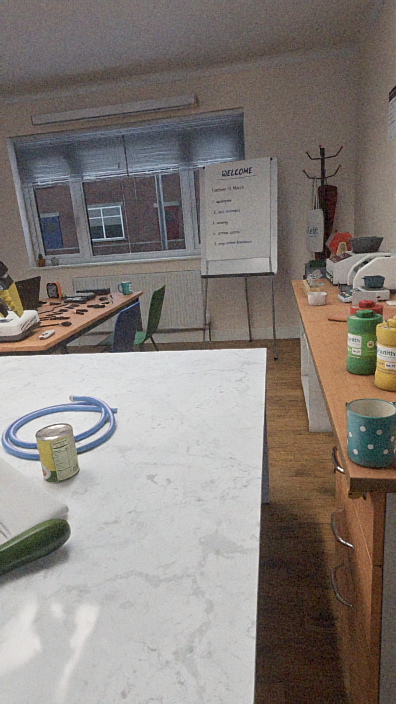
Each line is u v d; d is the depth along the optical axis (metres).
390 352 1.013
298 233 4.210
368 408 0.780
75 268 4.684
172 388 1.387
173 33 3.200
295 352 4.019
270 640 1.295
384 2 2.872
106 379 1.526
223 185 3.851
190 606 0.588
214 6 2.862
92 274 4.672
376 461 0.726
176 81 4.003
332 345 1.442
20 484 0.825
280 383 3.291
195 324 4.546
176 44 3.392
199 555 0.676
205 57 3.700
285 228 4.216
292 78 3.848
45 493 0.810
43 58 3.458
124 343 2.471
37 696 0.493
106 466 0.956
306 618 1.355
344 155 3.954
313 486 2.005
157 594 0.612
